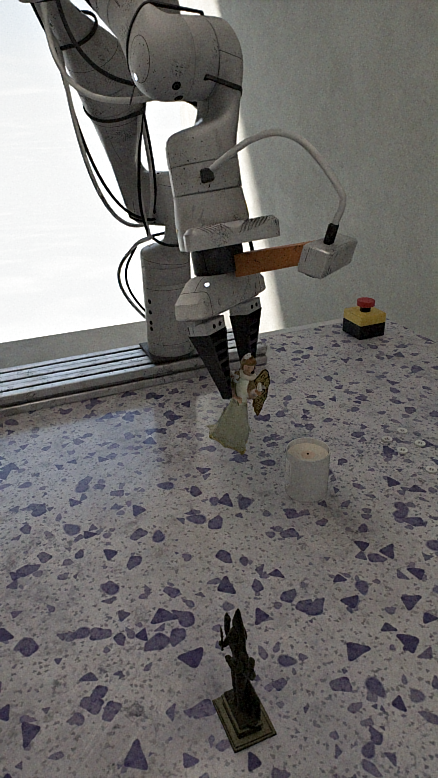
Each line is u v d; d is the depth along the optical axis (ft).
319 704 1.683
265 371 2.037
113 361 3.606
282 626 1.933
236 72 1.720
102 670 1.798
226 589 2.083
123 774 1.520
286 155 7.161
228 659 1.488
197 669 1.794
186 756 1.558
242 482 2.657
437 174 4.866
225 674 1.777
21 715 1.672
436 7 4.536
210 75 1.677
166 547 2.283
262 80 7.364
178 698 1.709
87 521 2.434
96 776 1.517
